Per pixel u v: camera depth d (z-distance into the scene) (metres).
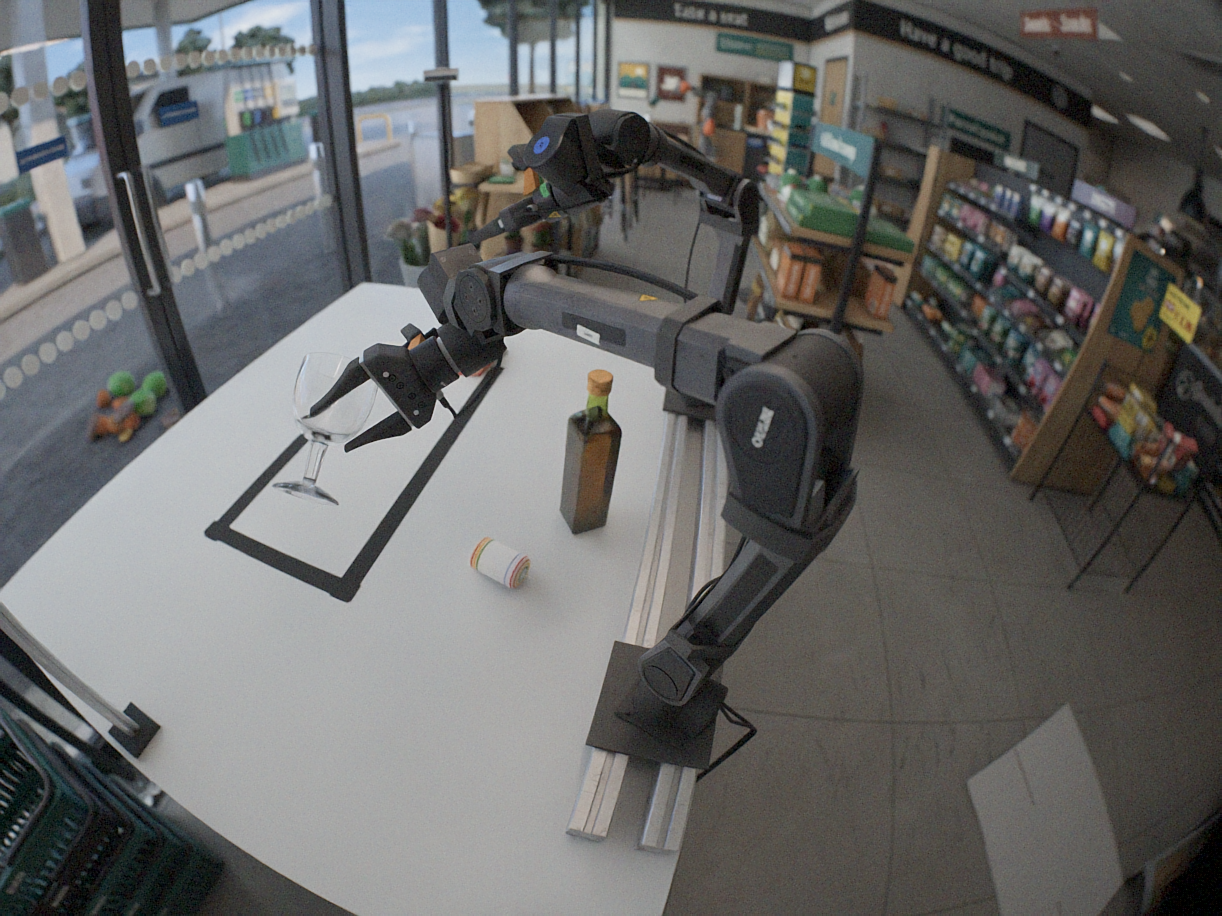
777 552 0.255
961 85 3.060
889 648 1.157
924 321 2.767
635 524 0.771
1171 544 0.946
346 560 0.724
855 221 1.504
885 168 3.727
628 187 5.215
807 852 0.739
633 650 0.548
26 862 0.293
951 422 2.042
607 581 0.686
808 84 2.283
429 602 0.666
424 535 0.766
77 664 0.525
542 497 0.827
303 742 0.491
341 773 0.464
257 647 0.595
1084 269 1.323
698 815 0.887
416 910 0.336
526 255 0.435
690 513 0.783
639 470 0.872
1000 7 1.868
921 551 1.433
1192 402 1.219
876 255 1.510
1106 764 0.457
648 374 1.126
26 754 0.415
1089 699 0.693
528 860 0.385
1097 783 0.429
